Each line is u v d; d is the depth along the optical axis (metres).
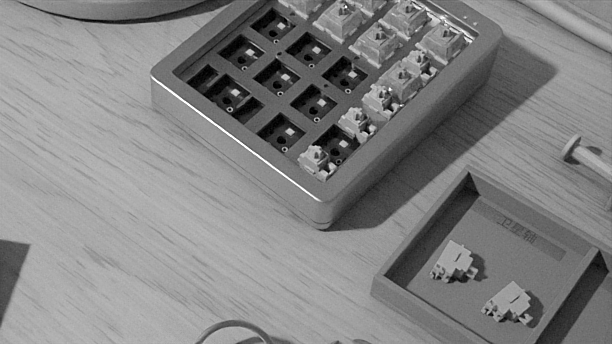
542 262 0.429
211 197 0.437
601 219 0.447
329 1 0.477
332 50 0.463
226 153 0.441
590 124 0.477
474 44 0.459
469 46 0.458
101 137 0.450
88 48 0.478
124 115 0.458
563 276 0.426
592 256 0.422
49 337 0.396
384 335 0.408
